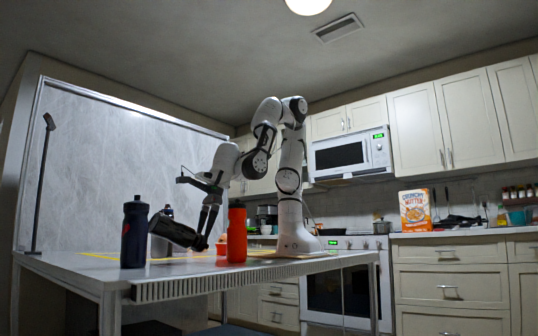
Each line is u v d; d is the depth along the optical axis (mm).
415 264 1971
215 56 2560
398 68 2740
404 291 1990
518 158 1881
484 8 1893
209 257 1261
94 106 1801
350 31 2220
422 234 1948
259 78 2931
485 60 2363
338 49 2469
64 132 1643
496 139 1989
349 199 2978
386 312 1986
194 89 3136
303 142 1365
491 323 1620
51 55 2415
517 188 2091
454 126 2196
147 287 593
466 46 2348
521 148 1882
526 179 2058
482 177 2265
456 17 2016
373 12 2025
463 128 2152
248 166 1067
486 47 2338
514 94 1949
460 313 1738
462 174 2333
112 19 2047
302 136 1373
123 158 1906
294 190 1342
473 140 2096
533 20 1927
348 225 2940
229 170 1106
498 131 1987
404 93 2480
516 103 1935
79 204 1656
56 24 2040
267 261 1042
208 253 1562
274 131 1188
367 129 2580
